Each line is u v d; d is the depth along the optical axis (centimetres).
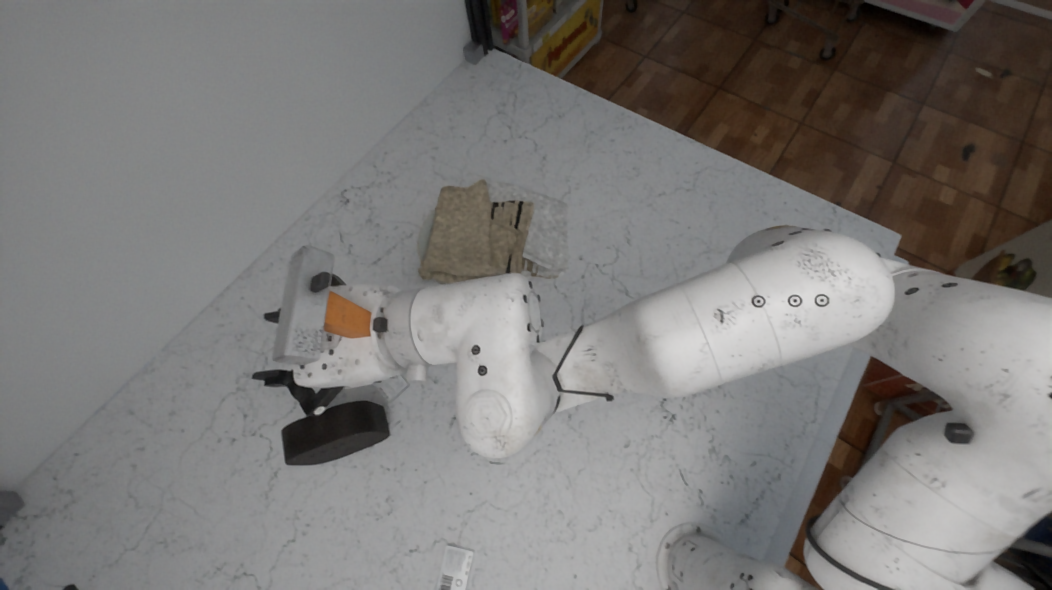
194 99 62.5
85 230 59.8
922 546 28.6
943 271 168.1
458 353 34.0
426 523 65.5
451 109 100.5
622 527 63.9
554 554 63.0
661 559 61.1
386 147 96.8
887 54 217.1
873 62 215.3
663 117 207.7
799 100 207.7
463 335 33.6
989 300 25.5
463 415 31.9
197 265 76.4
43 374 65.0
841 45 221.4
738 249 36.0
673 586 59.5
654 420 69.9
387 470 68.9
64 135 52.9
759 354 27.4
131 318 71.6
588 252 83.1
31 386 64.5
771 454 66.9
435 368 75.3
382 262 84.6
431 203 89.8
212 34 60.2
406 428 71.4
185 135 64.0
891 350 31.0
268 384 41.8
